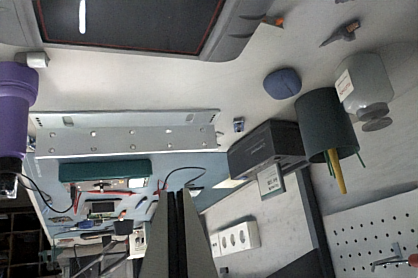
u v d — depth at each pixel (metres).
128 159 0.672
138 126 0.528
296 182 0.850
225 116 0.552
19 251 4.526
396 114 0.588
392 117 0.595
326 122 0.482
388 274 0.578
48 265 4.225
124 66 0.386
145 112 0.490
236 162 0.659
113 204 0.954
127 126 0.523
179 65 0.399
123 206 1.072
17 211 4.330
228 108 0.525
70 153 0.486
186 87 0.449
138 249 1.642
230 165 0.678
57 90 0.412
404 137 0.574
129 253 1.624
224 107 0.520
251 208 1.062
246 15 0.284
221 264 1.272
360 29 0.383
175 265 0.080
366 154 0.648
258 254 1.020
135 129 0.525
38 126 0.482
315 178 0.783
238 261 1.143
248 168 0.621
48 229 1.261
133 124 0.519
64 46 0.288
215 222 1.328
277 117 0.586
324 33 0.381
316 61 0.434
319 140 0.480
